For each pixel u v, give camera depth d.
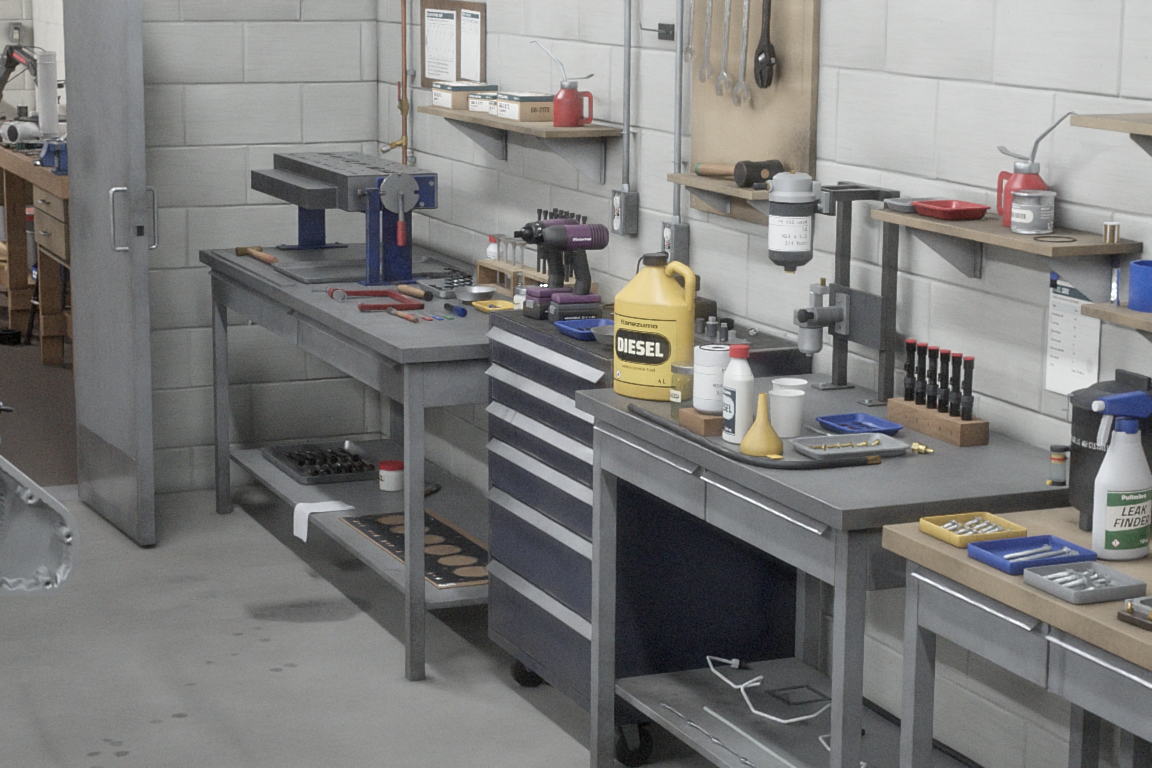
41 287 10.253
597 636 5.050
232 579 6.873
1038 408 4.469
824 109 5.158
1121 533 3.706
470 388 5.860
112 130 7.131
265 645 6.230
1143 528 3.722
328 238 8.024
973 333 4.661
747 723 4.836
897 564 4.058
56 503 3.187
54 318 10.260
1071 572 3.569
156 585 6.803
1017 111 4.470
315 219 7.601
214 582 6.839
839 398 4.935
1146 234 4.128
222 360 7.568
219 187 7.845
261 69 7.832
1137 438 3.705
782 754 4.653
